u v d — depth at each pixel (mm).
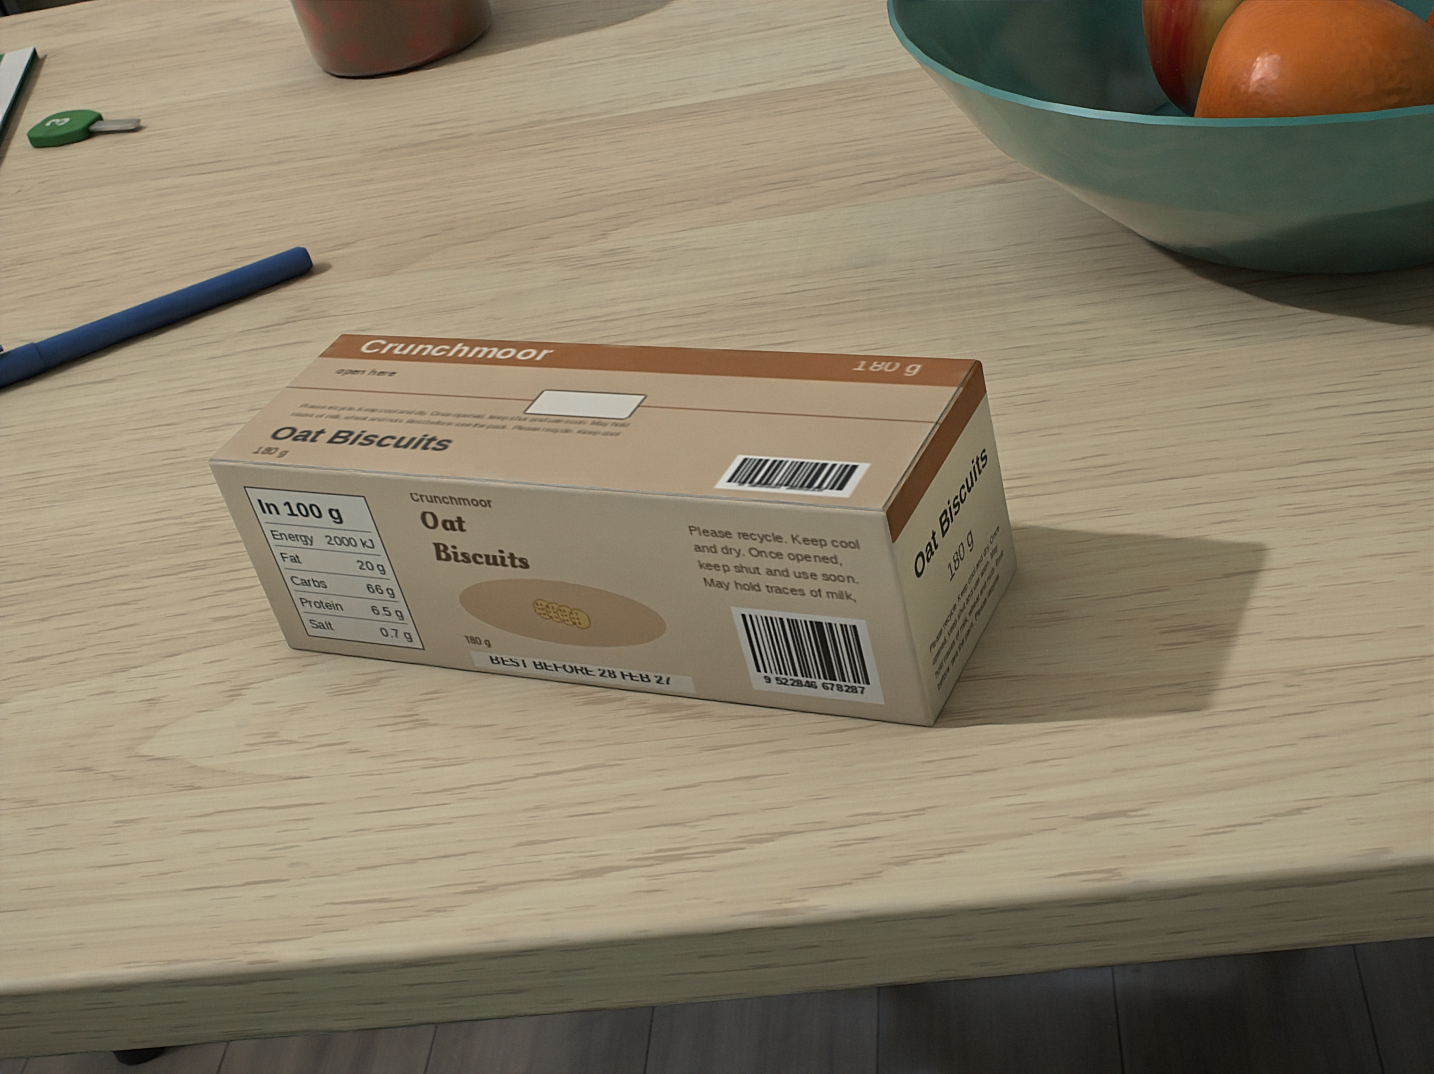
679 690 471
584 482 444
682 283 646
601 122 770
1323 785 408
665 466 443
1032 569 486
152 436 631
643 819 440
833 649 443
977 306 597
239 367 659
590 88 801
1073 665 454
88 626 548
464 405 483
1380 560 463
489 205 726
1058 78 656
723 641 455
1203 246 569
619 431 459
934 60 561
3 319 728
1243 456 508
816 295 622
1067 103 651
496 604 477
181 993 433
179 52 942
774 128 733
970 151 685
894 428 437
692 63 802
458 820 452
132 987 433
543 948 418
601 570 456
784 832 428
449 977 424
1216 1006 1293
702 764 451
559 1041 1378
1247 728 426
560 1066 1360
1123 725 435
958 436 445
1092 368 556
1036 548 493
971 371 452
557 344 499
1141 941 406
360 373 507
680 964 418
